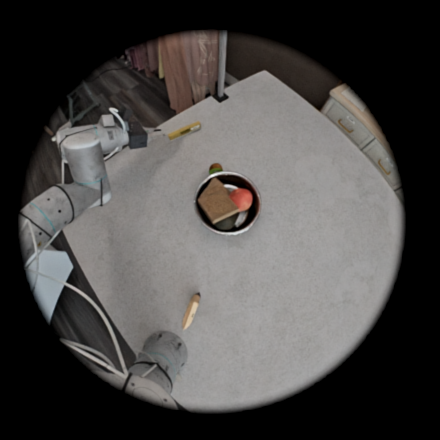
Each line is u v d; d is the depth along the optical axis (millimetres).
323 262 597
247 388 498
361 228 625
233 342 538
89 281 585
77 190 426
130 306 566
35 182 1590
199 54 1278
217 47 1293
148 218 640
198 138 722
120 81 1917
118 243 618
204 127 736
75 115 1750
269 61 1273
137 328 549
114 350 1223
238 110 760
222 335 544
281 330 545
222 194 578
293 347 530
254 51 1295
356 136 820
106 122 480
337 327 540
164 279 588
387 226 626
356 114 727
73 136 404
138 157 703
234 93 787
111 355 1211
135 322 553
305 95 1265
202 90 1647
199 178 678
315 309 559
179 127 738
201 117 750
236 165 690
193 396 491
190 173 683
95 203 503
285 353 525
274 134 727
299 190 663
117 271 595
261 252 608
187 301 571
